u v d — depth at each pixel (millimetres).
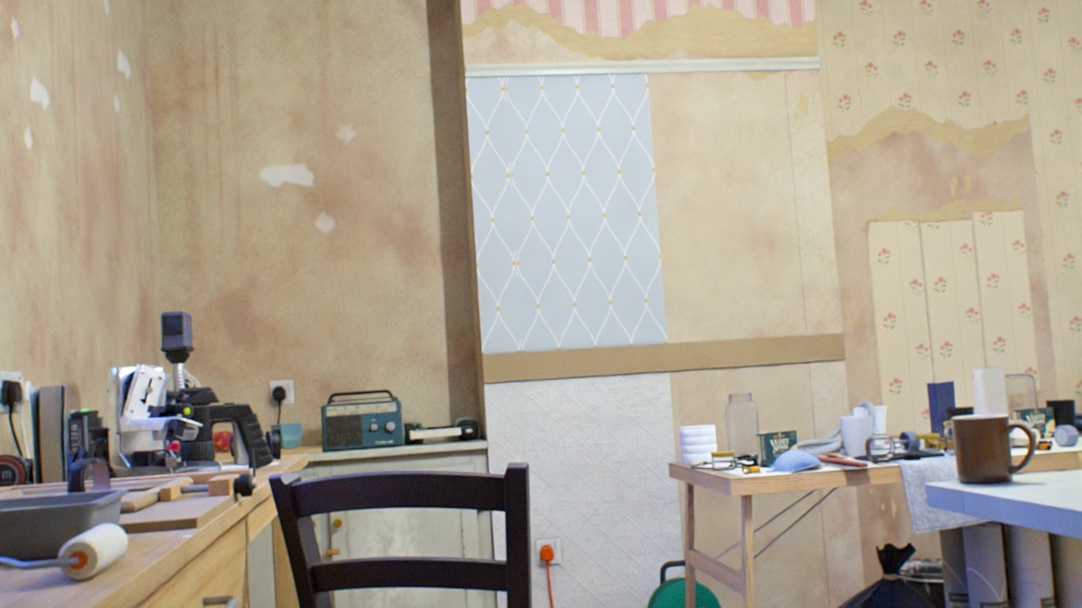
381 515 3615
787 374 3854
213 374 3858
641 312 3796
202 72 3943
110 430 1807
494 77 3791
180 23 3947
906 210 4296
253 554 3545
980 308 4306
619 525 3720
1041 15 4456
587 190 3805
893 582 2704
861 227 4262
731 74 3920
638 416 3762
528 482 1495
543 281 3755
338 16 4033
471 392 3985
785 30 3965
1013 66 4417
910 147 4322
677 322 3812
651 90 3871
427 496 1496
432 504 1497
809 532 3816
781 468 2509
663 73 3883
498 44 3804
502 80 3795
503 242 3746
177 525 1133
